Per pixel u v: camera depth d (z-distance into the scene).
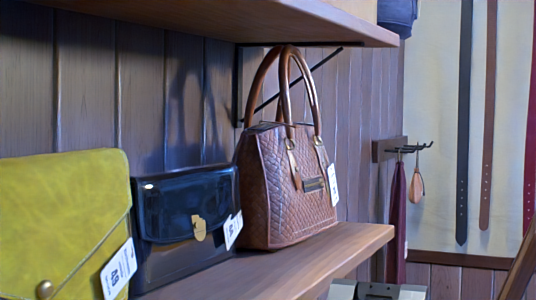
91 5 0.623
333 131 1.473
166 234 0.652
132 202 0.621
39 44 0.631
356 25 0.814
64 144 0.669
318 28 0.787
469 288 2.079
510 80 2.013
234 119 1.015
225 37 0.924
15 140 0.606
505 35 2.012
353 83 1.604
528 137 1.954
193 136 0.907
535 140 1.950
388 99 1.939
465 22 1.997
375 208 1.844
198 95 0.916
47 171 0.480
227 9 0.636
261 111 1.113
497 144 2.033
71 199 0.506
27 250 0.458
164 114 0.841
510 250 2.033
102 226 0.540
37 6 0.626
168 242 0.655
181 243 0.685
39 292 0.463
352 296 0.582
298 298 0.660
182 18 0.714
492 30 1.979
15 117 0.606
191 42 0.894
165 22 0.754
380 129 1.864
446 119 2.082
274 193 0.826
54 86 0.654
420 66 2.102
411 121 2.119
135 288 0.625
